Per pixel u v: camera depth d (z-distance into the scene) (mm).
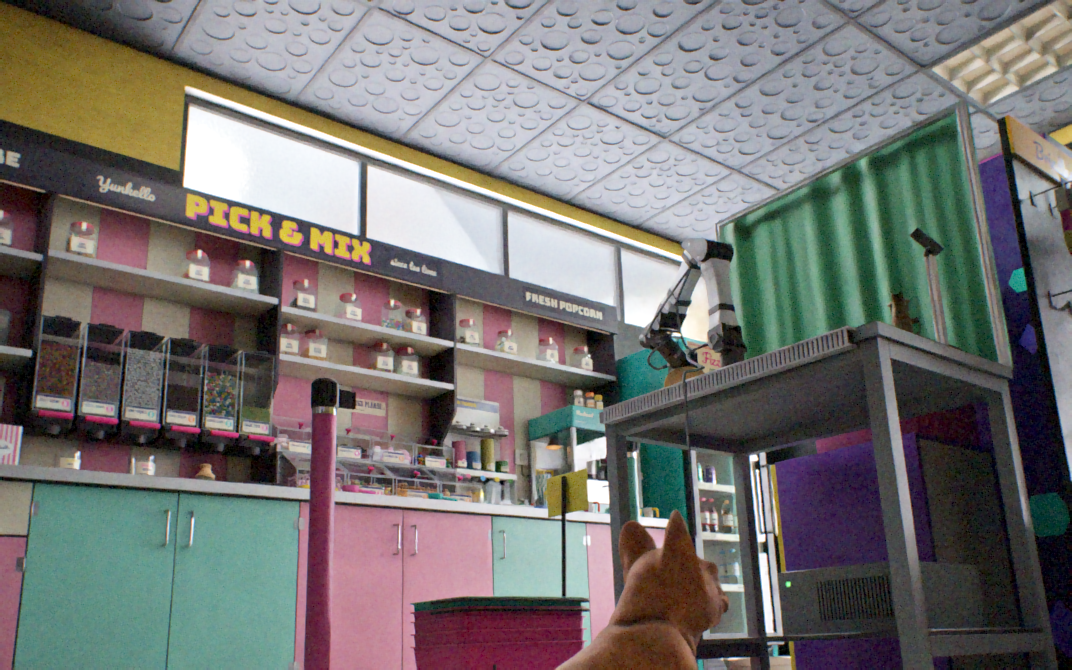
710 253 2404
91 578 3105
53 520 3071
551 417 4982
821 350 1949
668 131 5058
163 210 3832
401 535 3893
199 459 3966
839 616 2059
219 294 3981
